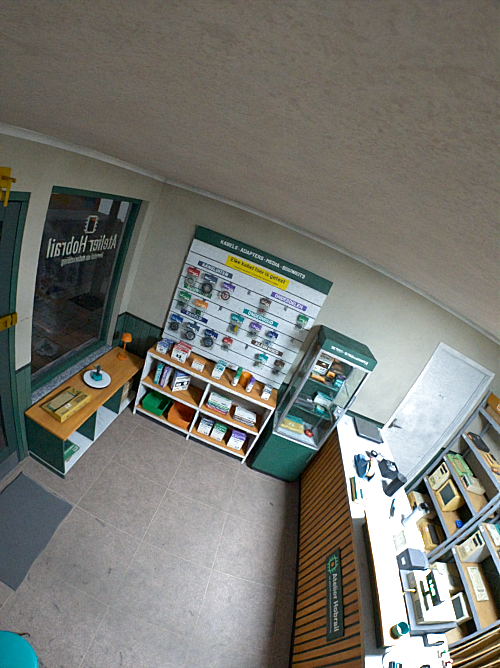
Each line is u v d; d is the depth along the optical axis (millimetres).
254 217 2492
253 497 2645
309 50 122
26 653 568
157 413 2994
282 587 1816
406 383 2765
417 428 2980
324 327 2638
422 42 75
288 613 1602
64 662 782
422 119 142
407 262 1031
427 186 251
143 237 2659
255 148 425
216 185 1468
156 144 690
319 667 964
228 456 3053
